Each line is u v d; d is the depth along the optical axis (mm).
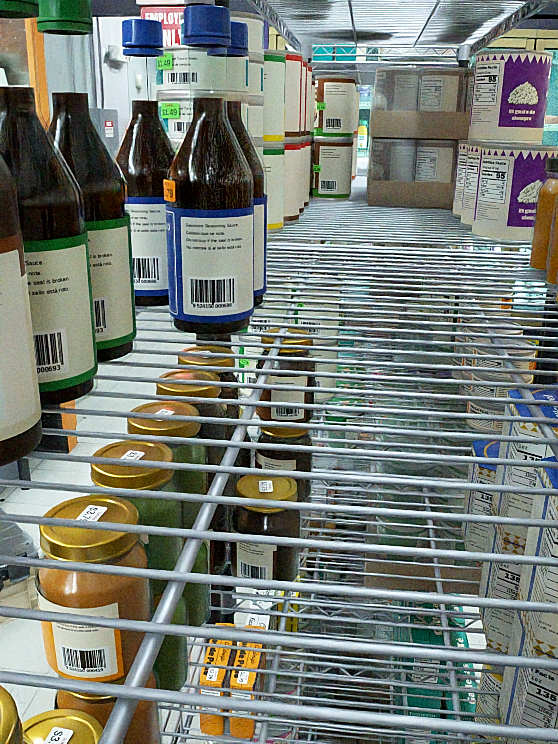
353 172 1813
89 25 364
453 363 1171
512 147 838
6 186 265
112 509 438
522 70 903
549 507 445
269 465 825
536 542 471
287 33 1549
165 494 274
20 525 2767
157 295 528
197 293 453
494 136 940
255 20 668
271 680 582
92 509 435
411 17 1387
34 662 2062
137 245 514
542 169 842
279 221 930
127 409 3905
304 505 268
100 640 415
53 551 404
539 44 3933
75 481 3116
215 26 413
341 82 1253
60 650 420
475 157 970
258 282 530
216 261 446
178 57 581
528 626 476
